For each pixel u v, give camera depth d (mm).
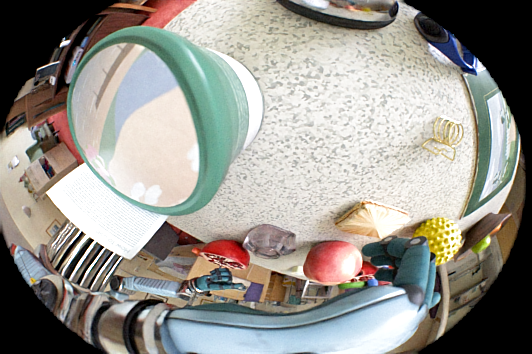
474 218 107
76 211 72
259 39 61
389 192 128
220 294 1138
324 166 125
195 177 56
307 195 153
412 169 103
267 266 376
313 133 107
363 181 127
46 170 1060
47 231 855
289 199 162
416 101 64
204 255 235
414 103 65
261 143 122
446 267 718
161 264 2156
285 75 80
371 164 113
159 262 2128
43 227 802
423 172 101
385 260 67
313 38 54
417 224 152
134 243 108
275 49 66
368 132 95
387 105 76
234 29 55
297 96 90
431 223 124
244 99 62
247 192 167
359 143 103
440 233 99
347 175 126
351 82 73
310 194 151
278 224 201
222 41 64
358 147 106
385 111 79
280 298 2448
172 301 1976
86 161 71
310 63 70
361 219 138
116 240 95
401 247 51
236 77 55
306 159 124
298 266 329
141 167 60
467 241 112
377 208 125
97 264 238
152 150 51
